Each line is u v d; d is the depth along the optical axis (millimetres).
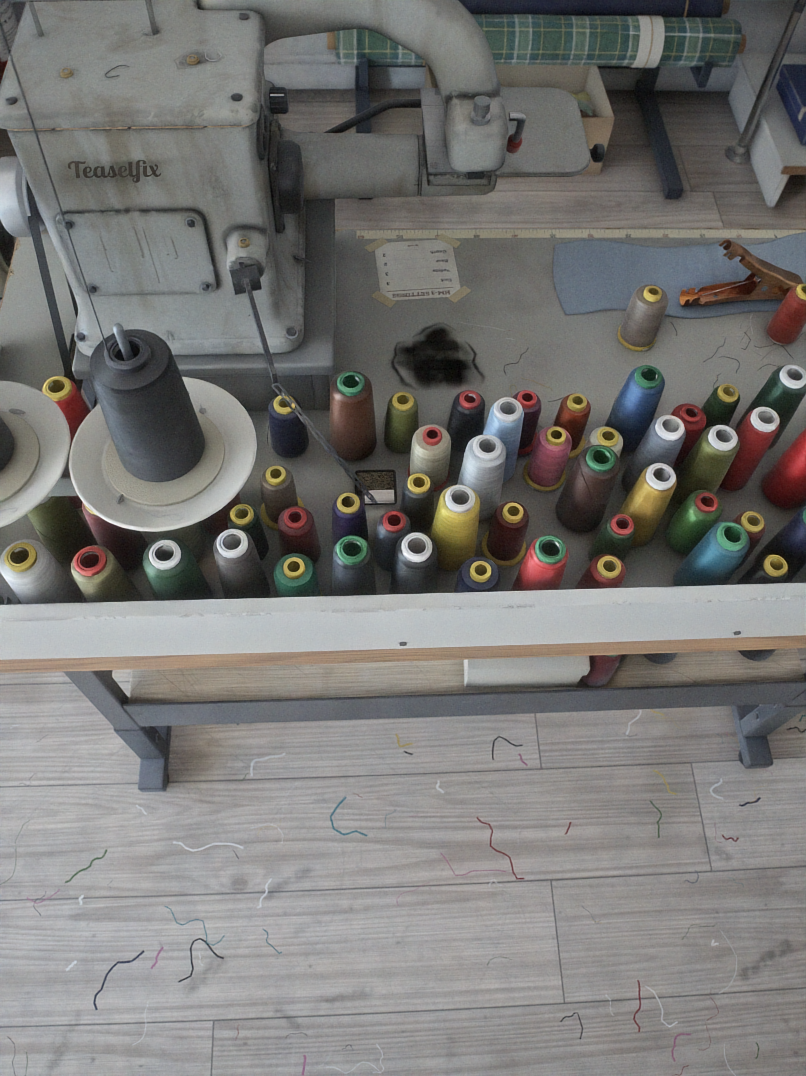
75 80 681
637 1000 1345
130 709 1230
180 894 1400
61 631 778
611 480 831
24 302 1047
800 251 1127
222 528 888
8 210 835
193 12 731
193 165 716
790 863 1450
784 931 1398
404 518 828
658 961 1372
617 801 1492
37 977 1334
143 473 598
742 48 1963
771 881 1435
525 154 909
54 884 1401
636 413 902
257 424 970
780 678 1290
